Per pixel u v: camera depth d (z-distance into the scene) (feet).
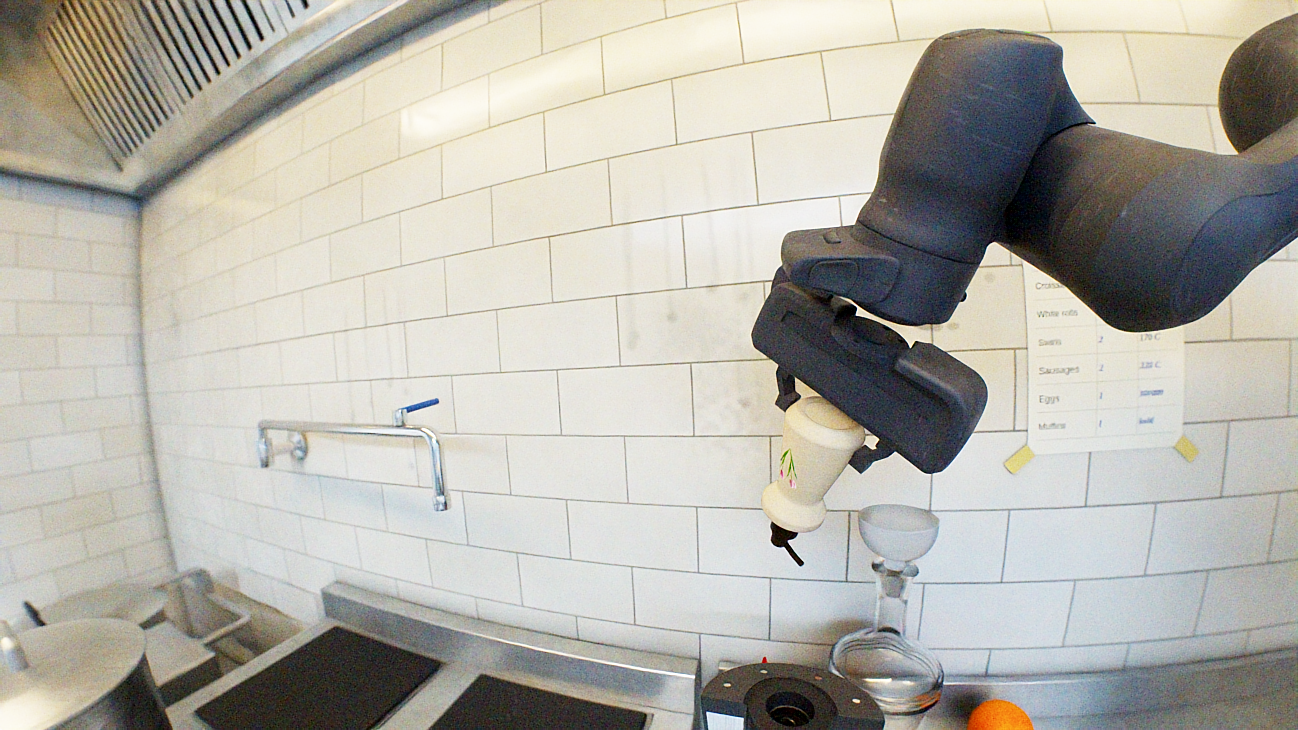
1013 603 1.480
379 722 1.766
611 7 1.830
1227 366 1.130
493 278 2.145
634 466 1.978
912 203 0.754
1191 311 0.483
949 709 1.524
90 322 3.235
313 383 2.682
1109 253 0.527
